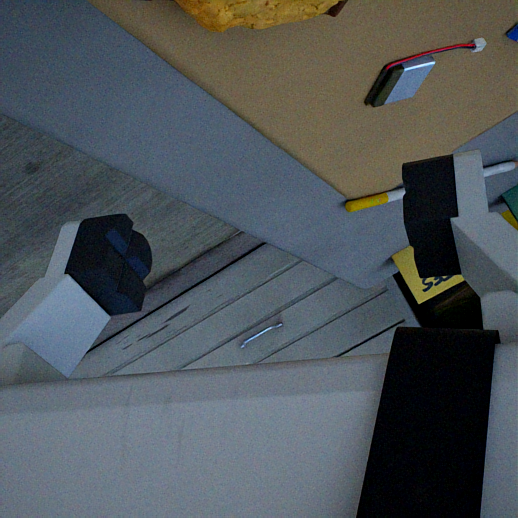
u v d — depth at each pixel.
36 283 0.145
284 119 0.361
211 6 0.234
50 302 0.142
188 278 2.695
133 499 0.097
